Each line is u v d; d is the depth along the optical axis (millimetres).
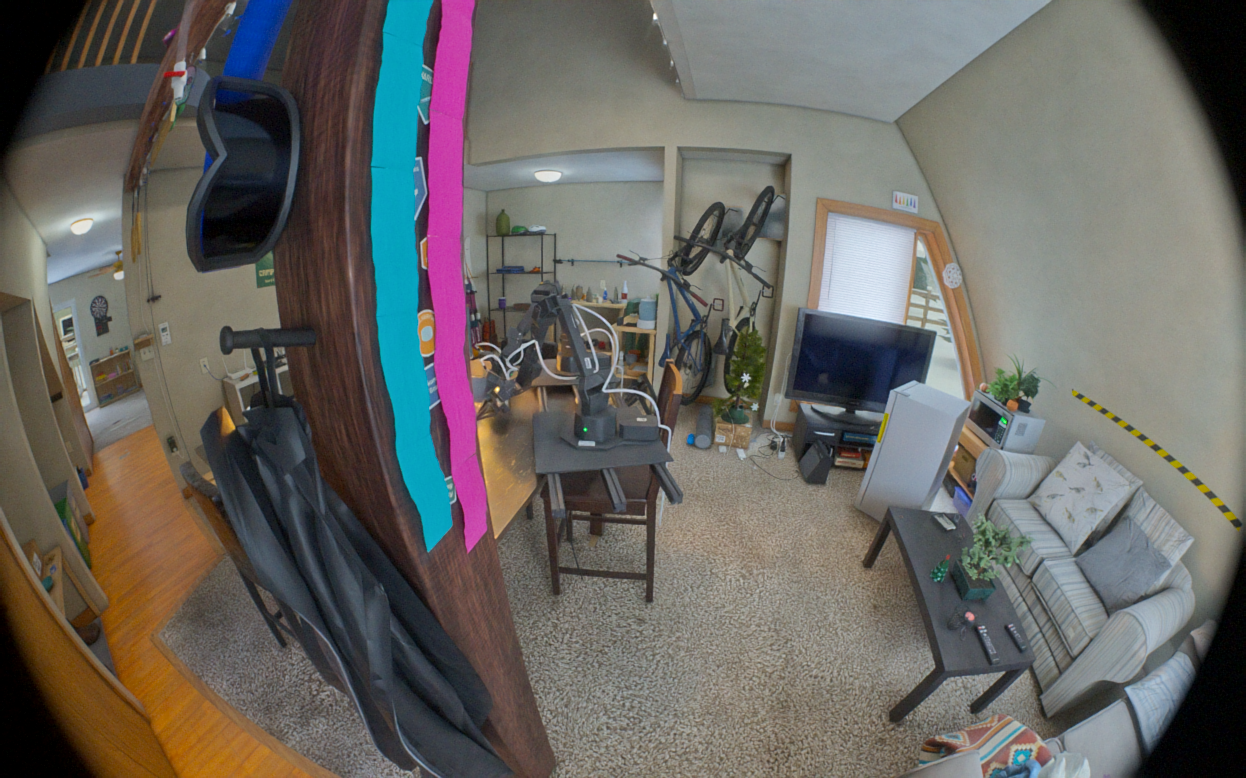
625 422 1110
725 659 1253
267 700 725
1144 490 518
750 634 1362
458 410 353
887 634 1217
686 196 3264
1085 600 567
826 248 2707
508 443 1144
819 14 1118
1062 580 731
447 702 322
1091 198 640
